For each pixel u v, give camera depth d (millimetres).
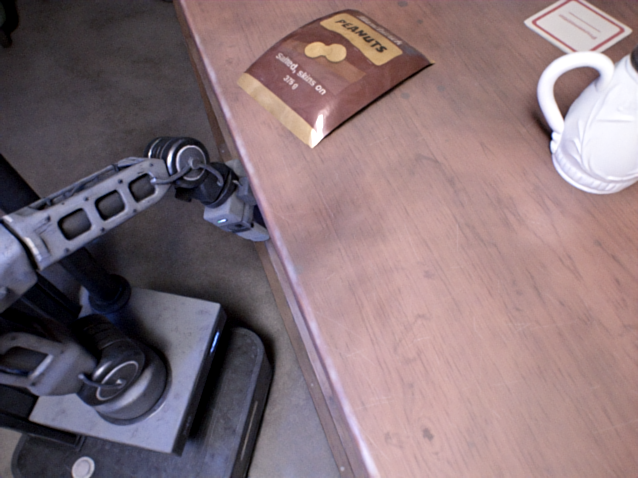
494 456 364
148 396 881
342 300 428
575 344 405
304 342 924
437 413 380
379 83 525
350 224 466
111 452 1109
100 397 771
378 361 401
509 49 584
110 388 753
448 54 582
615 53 578
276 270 1000
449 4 628
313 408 1393
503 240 455
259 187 491
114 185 592
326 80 515
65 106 1998
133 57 2138
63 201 556
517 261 444
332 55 527
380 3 632
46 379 664
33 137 1918
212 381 1185
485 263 444
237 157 1148
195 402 972
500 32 600
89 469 1087
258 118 536
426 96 548
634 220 464
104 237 1686
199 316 1014
